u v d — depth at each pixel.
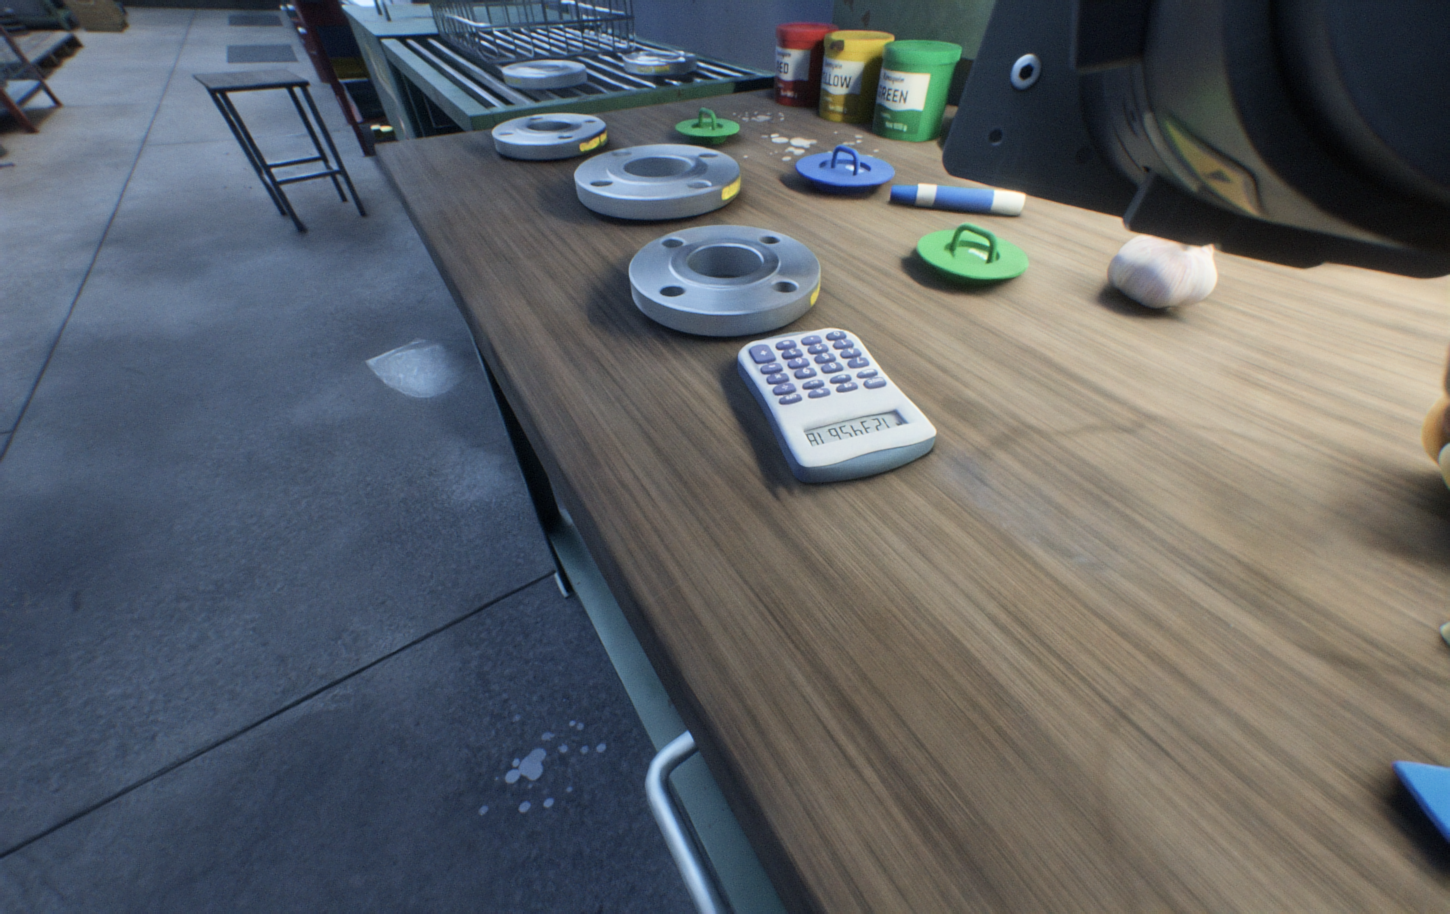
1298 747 0.163
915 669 0.178
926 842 0.144
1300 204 0.052
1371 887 0.141
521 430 0.917
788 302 0.313
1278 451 0.254
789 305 0.314
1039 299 0.359
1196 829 0.147
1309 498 0.233
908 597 0.197
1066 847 0.143
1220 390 0.288
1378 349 0.315
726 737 0.162
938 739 0.162
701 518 0.223
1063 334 0.328
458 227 0.443
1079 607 0.194
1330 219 0.050
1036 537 0.217
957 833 0.145
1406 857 0.145
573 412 0.272
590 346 0.315
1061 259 0.404
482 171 0.549
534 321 0.335
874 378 0.270
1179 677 0.176
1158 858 0.142
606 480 0.238
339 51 4.471
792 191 0.507
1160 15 0.062
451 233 0.434
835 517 0.224
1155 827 0.147
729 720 0.166
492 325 0.332
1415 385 0.290
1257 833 0.147
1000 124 0.126
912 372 0.298
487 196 0.496
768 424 0.266
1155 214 0.090
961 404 0.278
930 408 0.275
